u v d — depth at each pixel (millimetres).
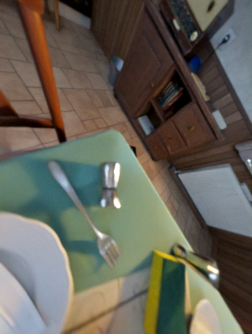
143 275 165
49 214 123
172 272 165
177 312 147
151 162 1376
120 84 1134
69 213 134
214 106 925
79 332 108
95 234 144
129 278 152
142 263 171
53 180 135
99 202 139
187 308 195
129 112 1231
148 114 1445
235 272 1269
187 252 201
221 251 1516
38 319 87
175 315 144
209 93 908
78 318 111
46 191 128
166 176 1481
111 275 141
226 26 694
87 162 169
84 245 133
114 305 132
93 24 1400
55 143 772
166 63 741
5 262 92
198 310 186
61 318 92
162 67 772
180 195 1544
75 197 135
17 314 85
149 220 207
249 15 622
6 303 85
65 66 1035
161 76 803
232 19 667
